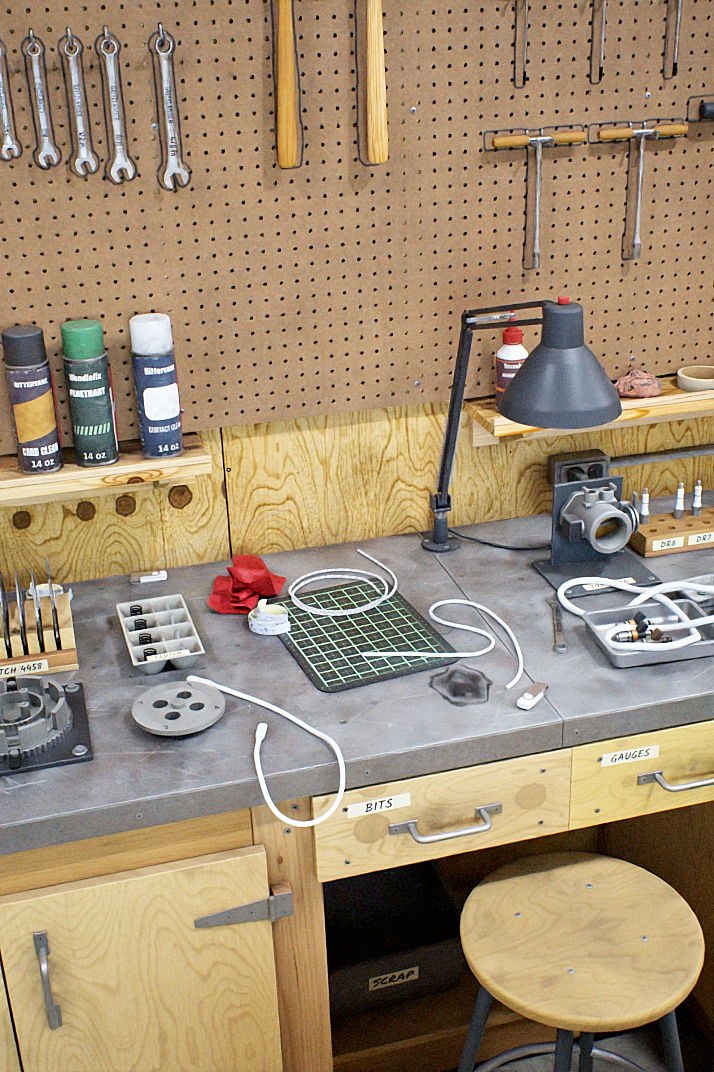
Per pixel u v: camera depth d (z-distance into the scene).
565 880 1.764
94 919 1.557
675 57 1.940
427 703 1.681
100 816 1.501
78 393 1.835
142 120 1.789
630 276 2.092
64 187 1.796
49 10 1.702
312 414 2.035
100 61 1.744
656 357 2.166
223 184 1.854
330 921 2.317
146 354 1.832
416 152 1.913
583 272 2.066
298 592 1.996
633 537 2.098
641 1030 2.297
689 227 2.086
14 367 1.791
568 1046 1.605
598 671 1.743
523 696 1.667
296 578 2.042
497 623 1.880
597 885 1.752
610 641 1.761
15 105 1.736
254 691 1.724
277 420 2.023
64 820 1.490
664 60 1.962
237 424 2.007
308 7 1.790
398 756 1.586
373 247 1.954
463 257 2.000
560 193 2.002
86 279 1.855
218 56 1.783
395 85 1.865
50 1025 1.554
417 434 2.128
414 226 1.958
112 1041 1.640
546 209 2.006
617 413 1.528
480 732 1.613
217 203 1.863
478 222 1.984
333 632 1.865
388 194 1.927
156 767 1.566
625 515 1.934
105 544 2.054
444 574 2.038
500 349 2.019
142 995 1.624
